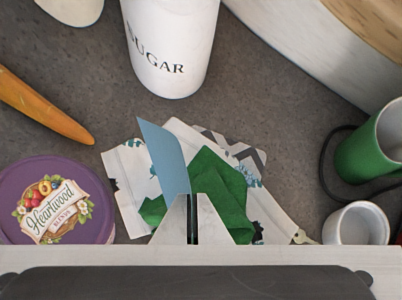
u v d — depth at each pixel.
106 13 0.403
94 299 0.052
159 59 0.350
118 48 0.406
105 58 0.403
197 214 0.140
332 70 0.446
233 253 0.092
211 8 0.313
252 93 0.445
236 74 0.439
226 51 0.435
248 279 0.059
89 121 0.401
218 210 0.411
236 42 0.438
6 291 0.053
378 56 0.414
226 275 0.060
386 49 0.375
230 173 0.434
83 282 0.056
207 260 0.089
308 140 0.465
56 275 0.058
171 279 0.058
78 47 0.397
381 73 0.428
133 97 0.411
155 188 0.413
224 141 0.436
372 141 0.384
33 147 0.388
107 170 0.405
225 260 0.090
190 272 0.061
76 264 0.086
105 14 0.403
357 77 0.442
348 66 0.434
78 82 0.397
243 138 0.444
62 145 0.395
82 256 0.088
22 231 0.288
